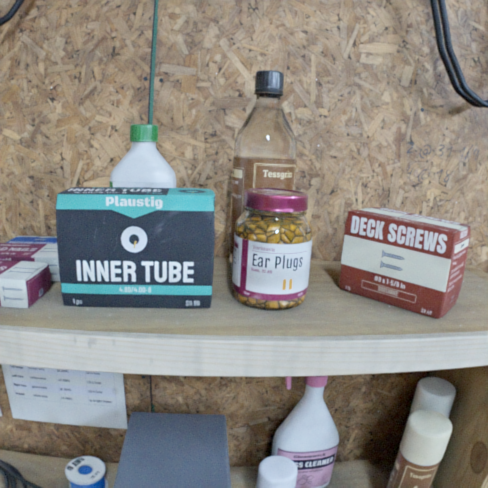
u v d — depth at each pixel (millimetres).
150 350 341
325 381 588
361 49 548
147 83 542
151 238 381
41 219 581
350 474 672
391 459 706
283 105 564
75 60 524
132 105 549
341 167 593
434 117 581
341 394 699
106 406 668
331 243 623
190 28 526
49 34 510
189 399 680
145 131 460
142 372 346
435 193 614
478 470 511
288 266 397
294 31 536
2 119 537
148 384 667
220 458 538
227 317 392
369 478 661
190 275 396
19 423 675
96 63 528
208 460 532
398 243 420
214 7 519
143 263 387
